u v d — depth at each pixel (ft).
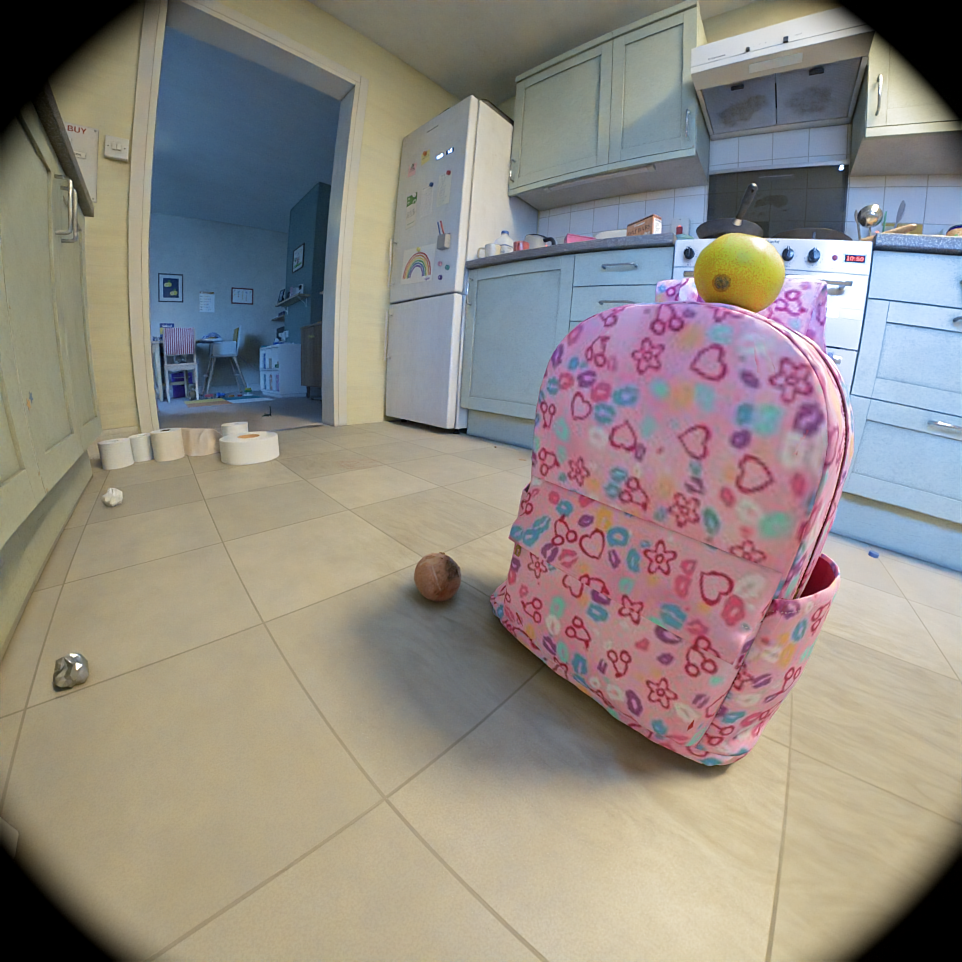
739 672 0.784
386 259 6.152
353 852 0.641
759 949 0.413
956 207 2.141
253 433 4.124
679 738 0.826
